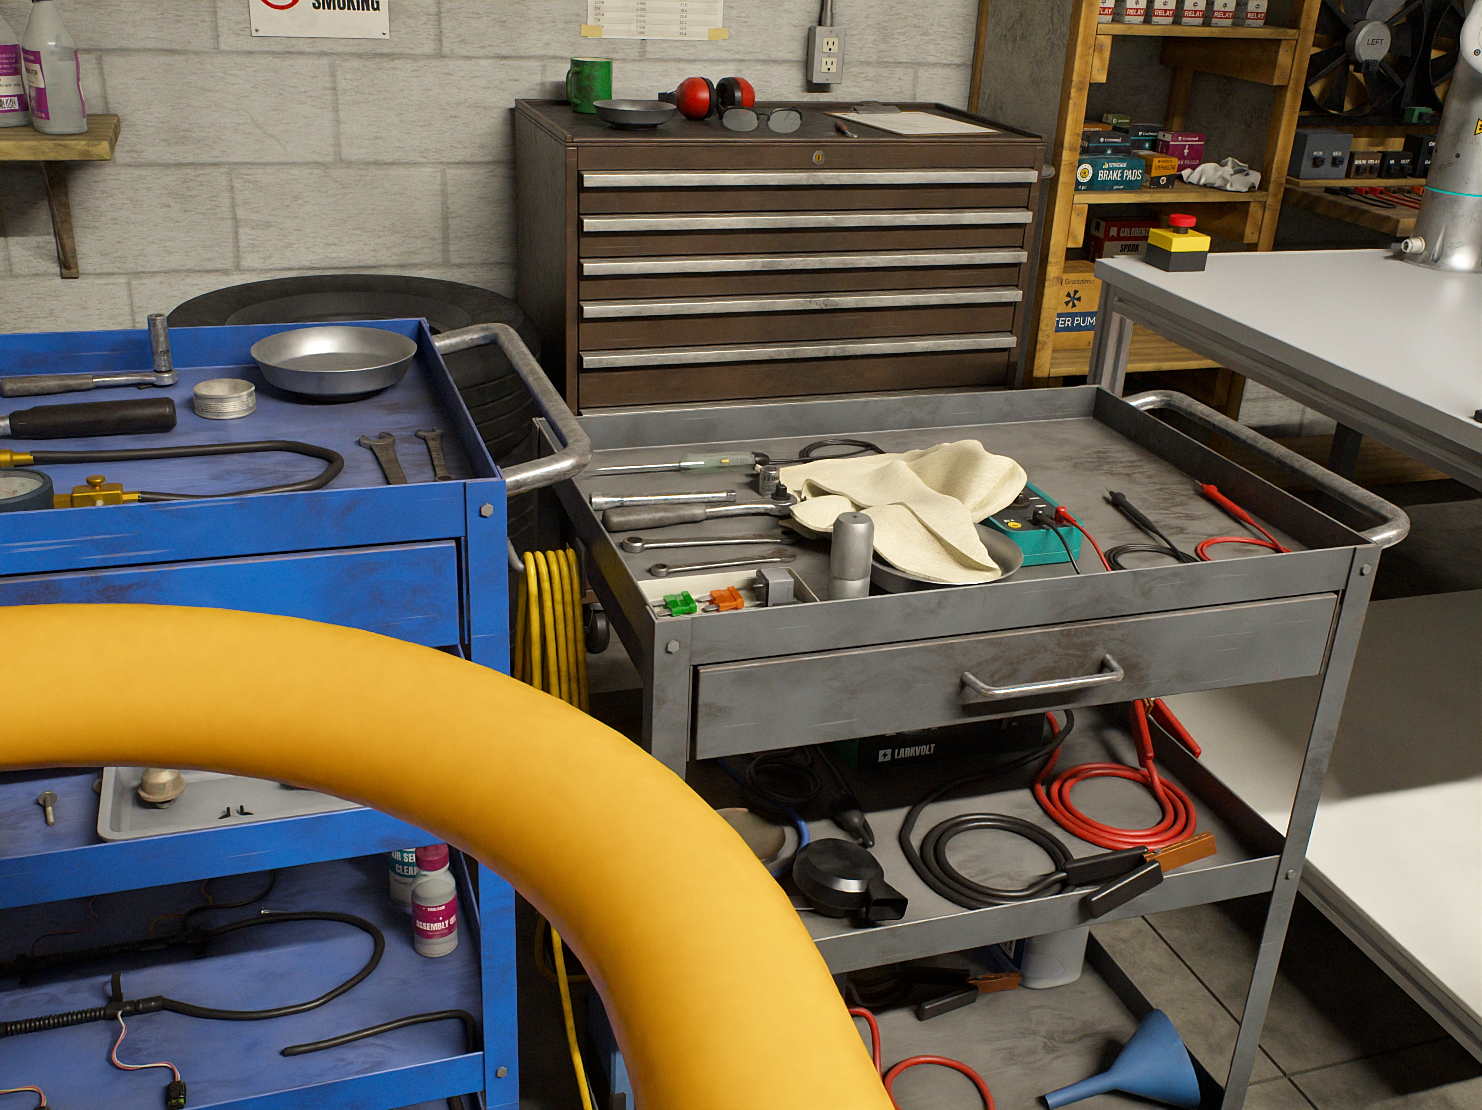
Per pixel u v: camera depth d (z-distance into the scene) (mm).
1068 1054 1752
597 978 540
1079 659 1286
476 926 1460
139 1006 1354
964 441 1444
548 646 1350
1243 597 1323
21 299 2751
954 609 1224
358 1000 1392
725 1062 454
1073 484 1571
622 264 2540
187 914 1469
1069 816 1586
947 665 1242
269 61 2722
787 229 2639
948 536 1313
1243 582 1315
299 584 1048
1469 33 2192
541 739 615
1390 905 1880
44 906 1496
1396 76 3249
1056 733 1734
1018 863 1518
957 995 1800
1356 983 2093
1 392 1297
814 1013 475
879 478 1468
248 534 1025
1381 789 2135
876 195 2667
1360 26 3155
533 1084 1840
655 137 2538
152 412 1218
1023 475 1388
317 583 1052
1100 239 3324
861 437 1679
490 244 2991
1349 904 1894
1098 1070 1730
